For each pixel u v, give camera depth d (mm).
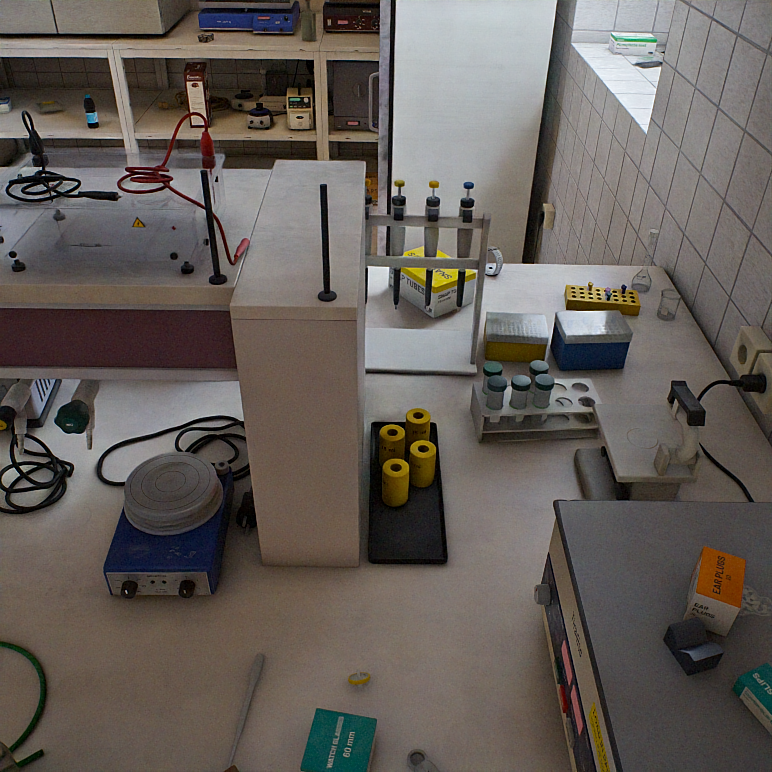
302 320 867
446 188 3231
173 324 936
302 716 940
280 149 4743
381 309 1718
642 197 2091
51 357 965
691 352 1603
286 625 1046
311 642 1026
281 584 1102
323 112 3796
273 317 863
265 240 983
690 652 740
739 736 699
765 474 1306
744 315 1496
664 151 1929
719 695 732
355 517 1064
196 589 1061
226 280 895
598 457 1289
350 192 1112
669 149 1896
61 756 892
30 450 1321
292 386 924
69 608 1061
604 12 2832
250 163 4620
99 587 1091
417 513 1214
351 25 3796
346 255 953
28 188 877
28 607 1060
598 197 2516
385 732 926
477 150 3131
